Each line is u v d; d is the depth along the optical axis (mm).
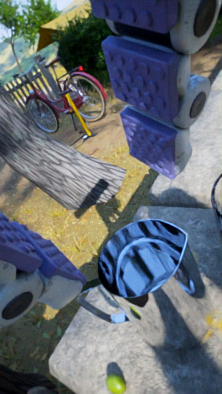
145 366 259
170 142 76
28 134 1747
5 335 1356
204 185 424
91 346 303
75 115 4576
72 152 1829
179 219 393
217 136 520
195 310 226
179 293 207
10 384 830
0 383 791
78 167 1792
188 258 218
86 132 3454
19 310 59
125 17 52
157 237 274
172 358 253
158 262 304
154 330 227
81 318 340
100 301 346
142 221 263
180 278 204
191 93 67
